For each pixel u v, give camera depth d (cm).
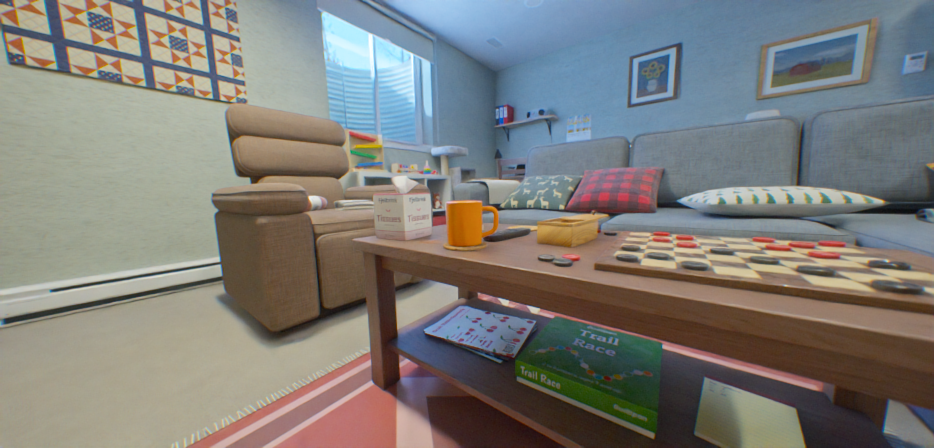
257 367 92.2
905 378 25.3
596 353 62.5
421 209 76.7
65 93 136.0
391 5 269.4
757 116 239.8
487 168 423.3
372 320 78.4
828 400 54.1
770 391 56.8
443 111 341.7
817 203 91.7
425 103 331.4
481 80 398.4
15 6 123.9
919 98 105.3
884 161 107.7
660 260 42.7
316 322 123.6
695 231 97.4
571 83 357.3
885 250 50.6
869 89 219.8
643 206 129.9
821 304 28.7
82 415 73.4
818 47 232.1
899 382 25.6
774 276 34.1
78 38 136.9
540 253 54.5
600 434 47.8
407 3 267.1
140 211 156.8
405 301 145.1
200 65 171.1
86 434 67.4
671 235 64.2
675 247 51.5
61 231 137.4
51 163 134.1
